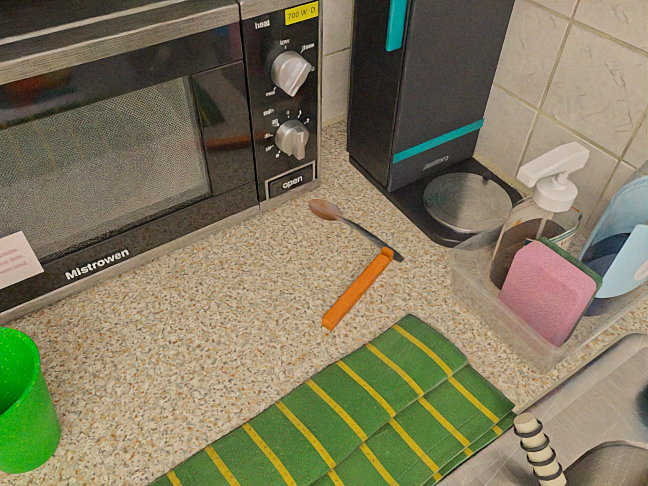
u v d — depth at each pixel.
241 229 0.623
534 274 0.469
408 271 0.582
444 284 0.571
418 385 0.474
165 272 0.578
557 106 0.589
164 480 0.427
